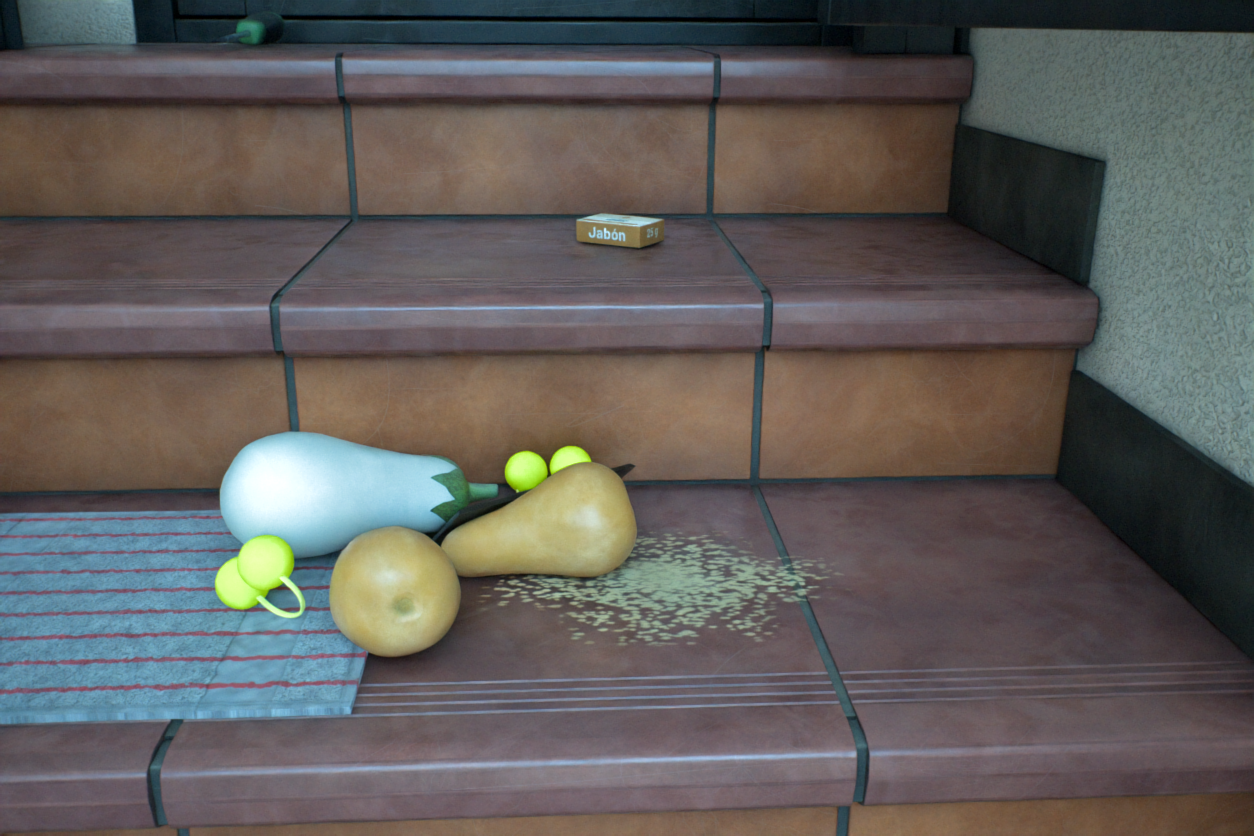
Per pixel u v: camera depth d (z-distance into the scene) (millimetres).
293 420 808
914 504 809
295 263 863
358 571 582
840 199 1076
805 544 746
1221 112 645
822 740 546
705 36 1335
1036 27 610
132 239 952
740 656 614
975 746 546
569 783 536
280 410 803
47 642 615
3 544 729
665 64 1004
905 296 783
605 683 589
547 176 1053
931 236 988
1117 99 765
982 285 806
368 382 800
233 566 639
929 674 599
